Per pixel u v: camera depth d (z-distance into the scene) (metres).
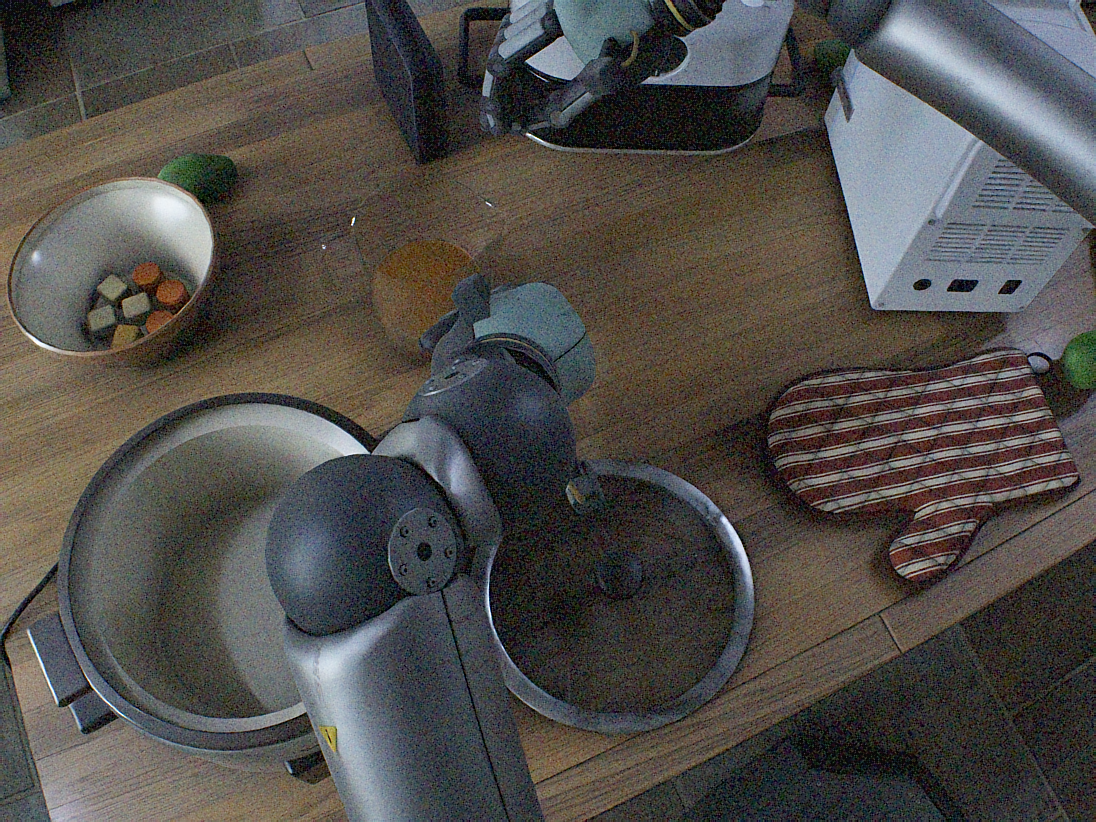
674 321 0.915
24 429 0.812
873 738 1.623
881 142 0.875
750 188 1.002
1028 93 0.501
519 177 0.985
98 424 0.820
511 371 0.389
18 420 0.815
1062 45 0.727
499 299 0.502
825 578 0.805
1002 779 1.598
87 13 2.345
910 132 0.809
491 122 0.664
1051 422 0.865
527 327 0.488
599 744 0.727
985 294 0.904
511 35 0.629
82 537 0.615
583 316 0.910
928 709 1.653
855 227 0.952
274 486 0.750
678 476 0.840
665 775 0.719
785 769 1.369
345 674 0.314
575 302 0.917
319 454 0.691
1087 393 0.915
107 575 0.630
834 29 0.576
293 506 0.326
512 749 0.340
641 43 0.596
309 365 0.864
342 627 0.321
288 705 0.677
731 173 1.010
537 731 0.729
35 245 0.804
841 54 1.039
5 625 0.719
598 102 0.882
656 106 0.889
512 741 0.342
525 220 0.959
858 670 0.769
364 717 0.314
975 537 0.819
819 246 0.973
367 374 0.864
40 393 0.830
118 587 0.645
